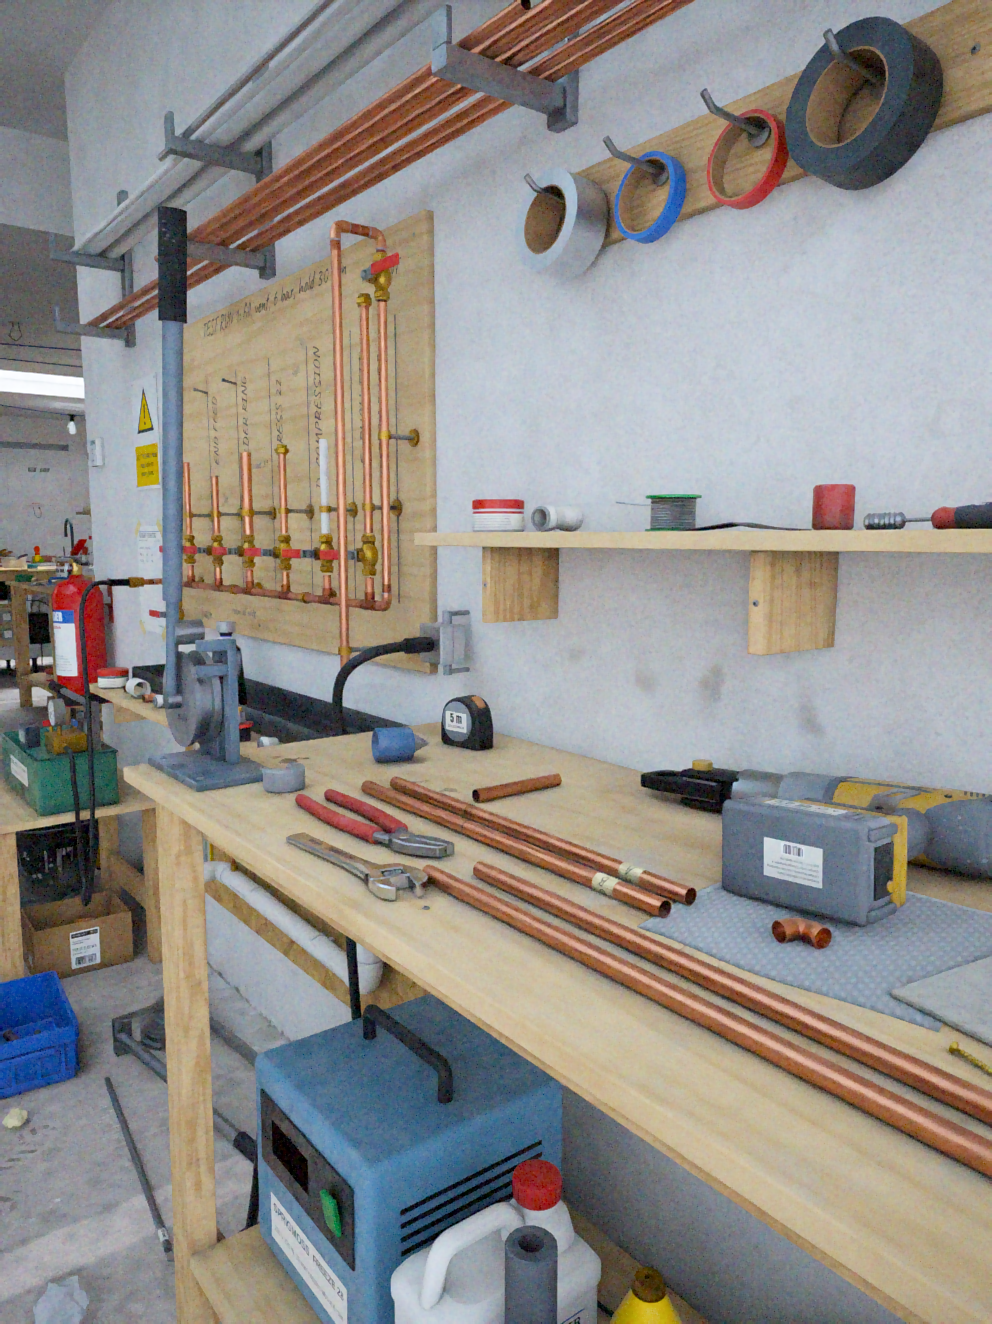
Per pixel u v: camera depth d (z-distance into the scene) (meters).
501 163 1.340
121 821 3.122
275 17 1.836
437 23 1.102
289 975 2.143
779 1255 1.101
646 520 1.173
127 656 2.930
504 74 1.145
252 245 1.854
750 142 0.989
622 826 0.971
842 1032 0.545
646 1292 0.869
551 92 1.189
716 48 1.040
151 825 2.527
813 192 0.960
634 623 1.203
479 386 1.420
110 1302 1.449
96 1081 2.026
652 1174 1.257
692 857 0.877
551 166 1.260
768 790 0.951
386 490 1.506
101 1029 2.237
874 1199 0.429
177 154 1.811
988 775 0.866
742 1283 1.149
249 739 1.706
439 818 0.968
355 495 1.704
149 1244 1.564
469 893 0.759
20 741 2.532
